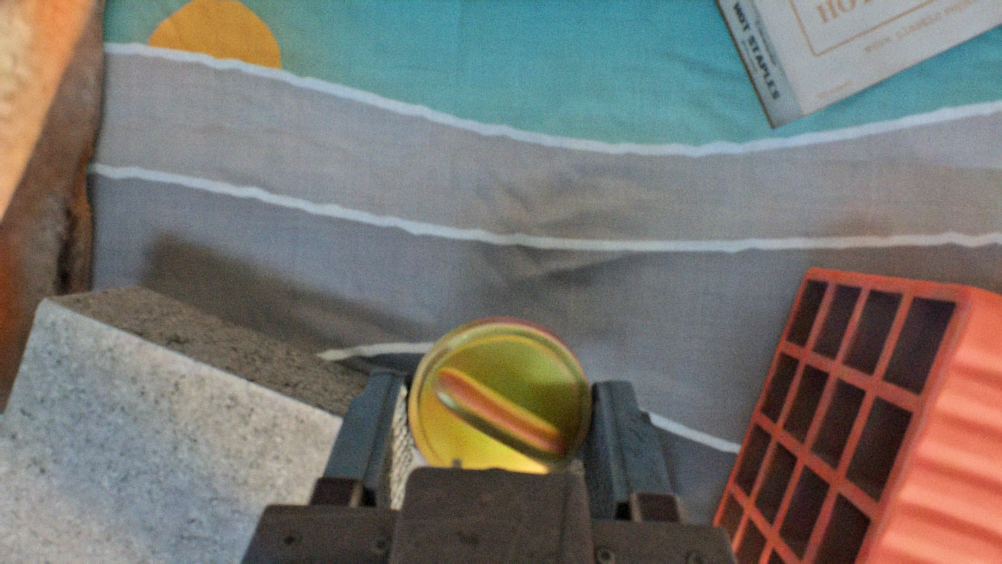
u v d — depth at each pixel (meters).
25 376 0.215
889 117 0.248
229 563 0.217
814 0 0.216
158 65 0.260
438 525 0.097
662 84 0.251
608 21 0.250
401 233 0.261
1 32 0.208
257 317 0.267
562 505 0.101
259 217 0.263
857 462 0.184
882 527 0.162
